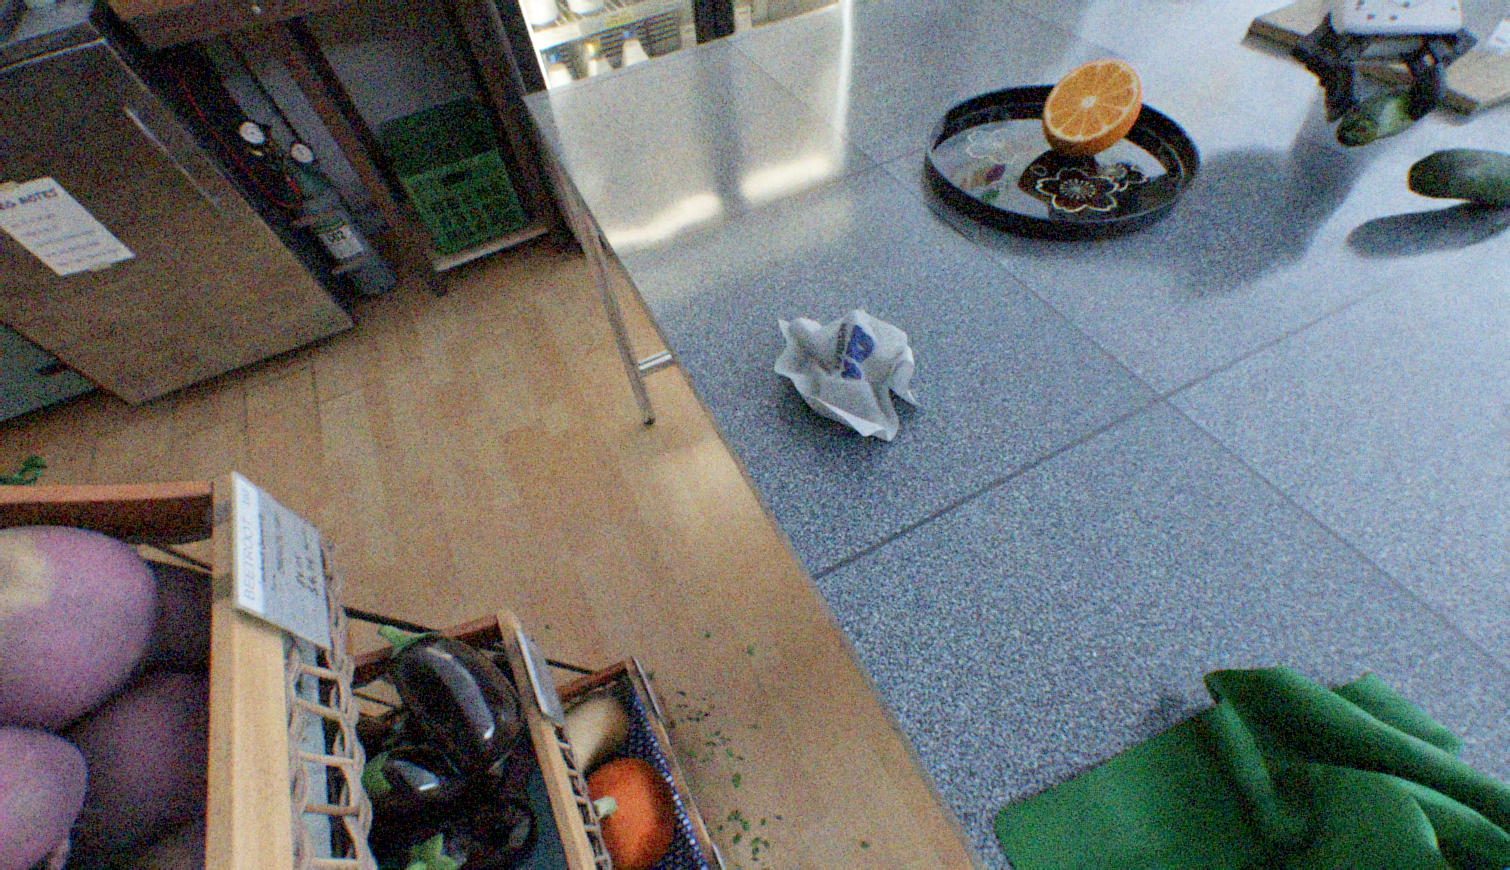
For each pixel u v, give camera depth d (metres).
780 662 1.237
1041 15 0.959
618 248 0.694
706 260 0.670
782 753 1.140
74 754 0.305
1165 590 0.424
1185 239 0.633
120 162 1.326
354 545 1.469
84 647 0.329
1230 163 0.701
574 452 1.582
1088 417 0.513
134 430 1.740
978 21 0.966
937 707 0.391
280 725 0.359
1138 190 0.679
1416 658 0.390
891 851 1.041
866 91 0.864
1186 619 0.412
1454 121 0.713
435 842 0.579
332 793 0.407
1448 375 0.511
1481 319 0.543
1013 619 0.420
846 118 0.825
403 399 1.736
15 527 0.348
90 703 0.341
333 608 0.476
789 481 0.498
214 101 1.607
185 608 0.416
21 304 1.424
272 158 1.565
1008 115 0.791
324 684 0.449
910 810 1.073
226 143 1.541
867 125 0.811
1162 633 0.408
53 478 1.658
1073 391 0.530
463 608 1.354
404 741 0.724
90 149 1.291
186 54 1.580
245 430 1.711
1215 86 0.798
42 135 1.243
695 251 0.681
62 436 1.745
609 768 0.993
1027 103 0.803
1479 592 0.410
